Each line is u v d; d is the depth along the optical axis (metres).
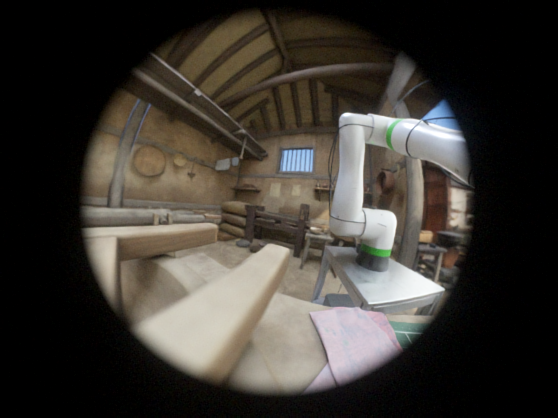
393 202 0.951
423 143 0.139
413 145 0.169
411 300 0.137
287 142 2.291
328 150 1.941
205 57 0.832
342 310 0.126
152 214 0.802
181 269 0.081
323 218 1.912
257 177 2.520
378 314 0.099
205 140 1.700
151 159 0.918
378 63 0.549
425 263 0.646
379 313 0.100
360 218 0.344
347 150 0.334
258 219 1.808
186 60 0.751
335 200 0.389
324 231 1.864
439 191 1.571
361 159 0.321
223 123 1.351
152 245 0.072
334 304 0.419
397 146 0.231
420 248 0.568
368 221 0.328
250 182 2.584
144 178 0.918
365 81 0.936
